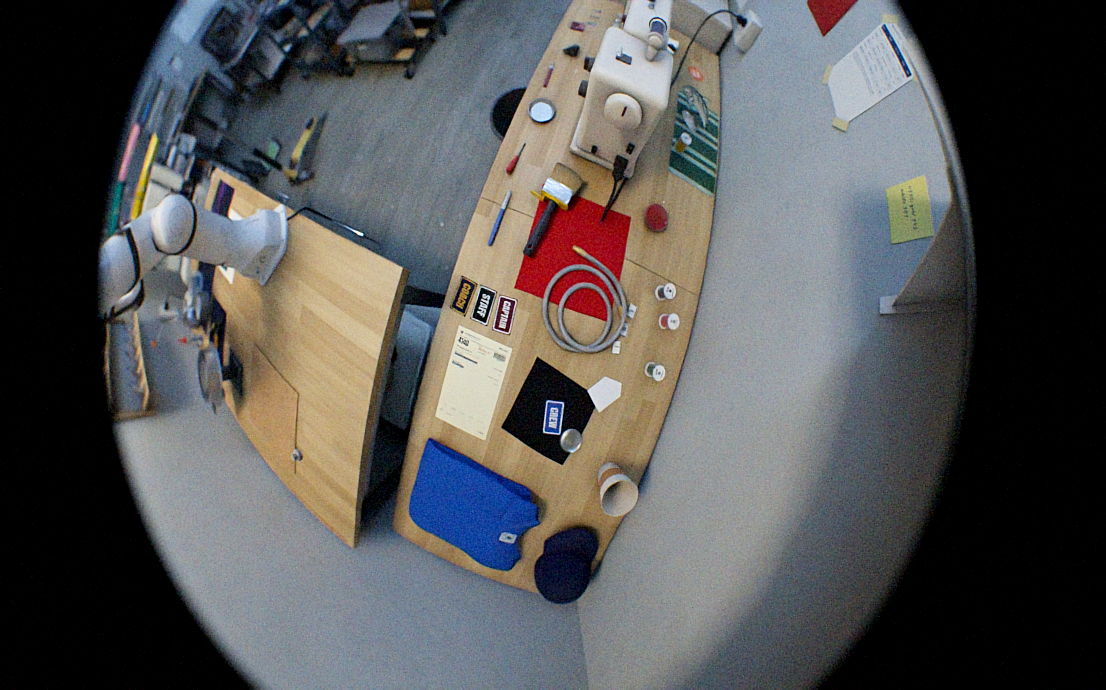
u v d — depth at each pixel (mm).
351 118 1468
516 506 540
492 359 611
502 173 641
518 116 652
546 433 596
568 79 661
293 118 1496
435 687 200
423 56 1494
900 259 94
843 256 202
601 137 528
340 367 463
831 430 166
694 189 637
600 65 371
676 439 540
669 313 615
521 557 573
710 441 420
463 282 622
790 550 145
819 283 250
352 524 436
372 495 607
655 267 623
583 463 593
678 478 469
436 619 378
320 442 451
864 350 144
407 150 1437
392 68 1494
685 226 630
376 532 547
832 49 159
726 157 624
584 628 452
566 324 616
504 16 1515
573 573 488
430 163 1427
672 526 408
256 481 369
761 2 367
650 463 607
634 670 226
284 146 1476
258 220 409
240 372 455
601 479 542
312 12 1012
